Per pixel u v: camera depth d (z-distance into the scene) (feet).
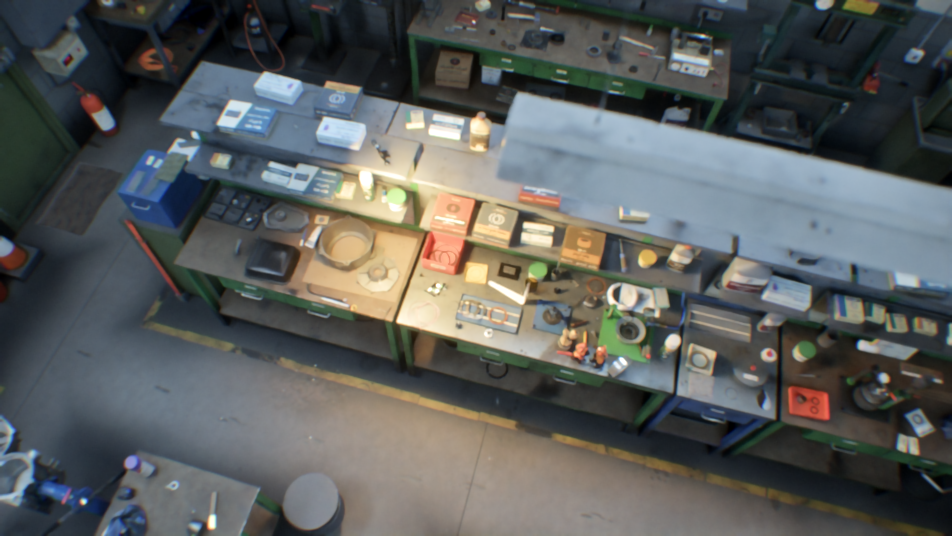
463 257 12.335
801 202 3.792
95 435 13.177
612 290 11.966
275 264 12.133
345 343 13.667
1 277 15.058
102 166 16.902
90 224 15.924
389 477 12.939
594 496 12.857
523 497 12.811
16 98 14.861
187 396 13.686
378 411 13.649
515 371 13.449
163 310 14.737
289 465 13.000
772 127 16.506
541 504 12.749
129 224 12.243
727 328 11.690
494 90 17.758
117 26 17.342
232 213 12.703
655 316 11.789
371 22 18.612
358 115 10.734
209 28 18.817
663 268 10.641
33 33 14.046
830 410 10.927
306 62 19.061
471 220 11.035
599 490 12.921
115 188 16.532
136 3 16.051
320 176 11.236
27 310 14.626
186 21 18.962
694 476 13.113
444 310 11.729
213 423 13.399
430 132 10.498
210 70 11.212
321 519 11.425
